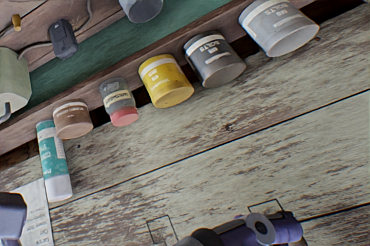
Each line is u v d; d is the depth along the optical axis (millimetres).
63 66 717
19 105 649
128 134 655
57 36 609
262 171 489
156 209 552
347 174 431
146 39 615
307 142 474
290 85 525
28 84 658
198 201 520
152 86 575
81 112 648
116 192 609
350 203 416
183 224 516
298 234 172
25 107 724
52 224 655
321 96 492
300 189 452
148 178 586
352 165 433
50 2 587
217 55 527
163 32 600
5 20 597
